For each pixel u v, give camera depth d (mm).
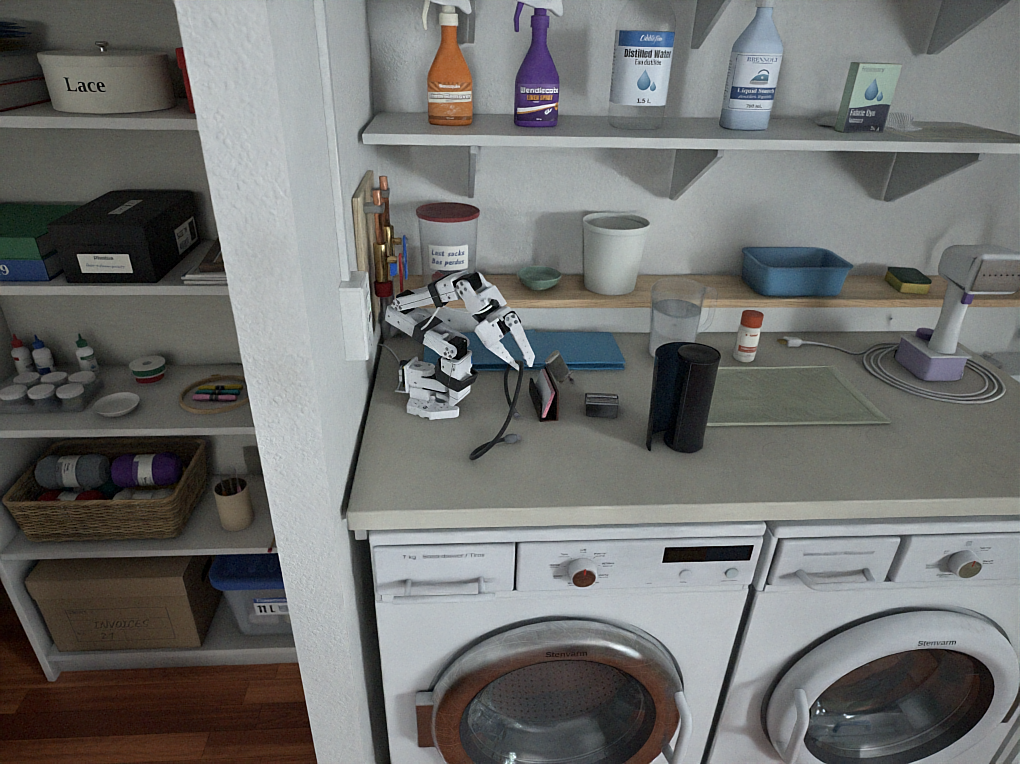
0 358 1531
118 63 1105
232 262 720
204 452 1703
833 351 1437
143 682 1729
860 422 1173
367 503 958
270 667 1778
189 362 1633
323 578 949
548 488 998
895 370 1365
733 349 1434
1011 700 1202
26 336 1574
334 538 915
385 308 1221
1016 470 1068
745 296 1487
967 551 1064
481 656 1078
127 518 1526
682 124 1330
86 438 1718
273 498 876
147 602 1633
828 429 1161
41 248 1229
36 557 1530
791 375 1321
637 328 1498
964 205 1573
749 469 1053
